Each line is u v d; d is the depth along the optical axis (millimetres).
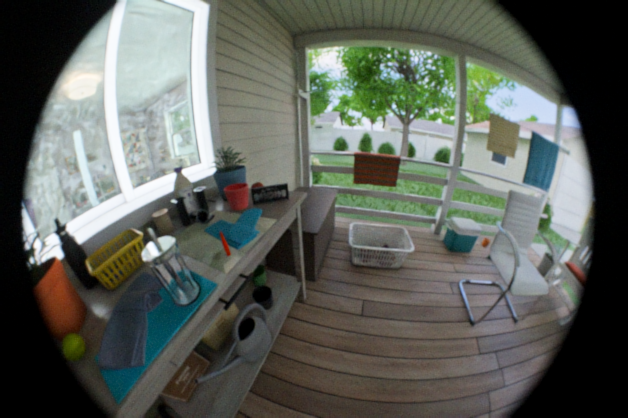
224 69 712
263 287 940
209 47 551
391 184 1805
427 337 802
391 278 1340
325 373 712
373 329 946
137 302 217
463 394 369
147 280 300
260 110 1161
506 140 904
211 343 595
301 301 1202
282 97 1425
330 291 1279
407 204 2600
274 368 740
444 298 1044
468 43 707
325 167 2032
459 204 1636
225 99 805
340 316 1068
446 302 1005
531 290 424
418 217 1914
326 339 917
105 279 228
